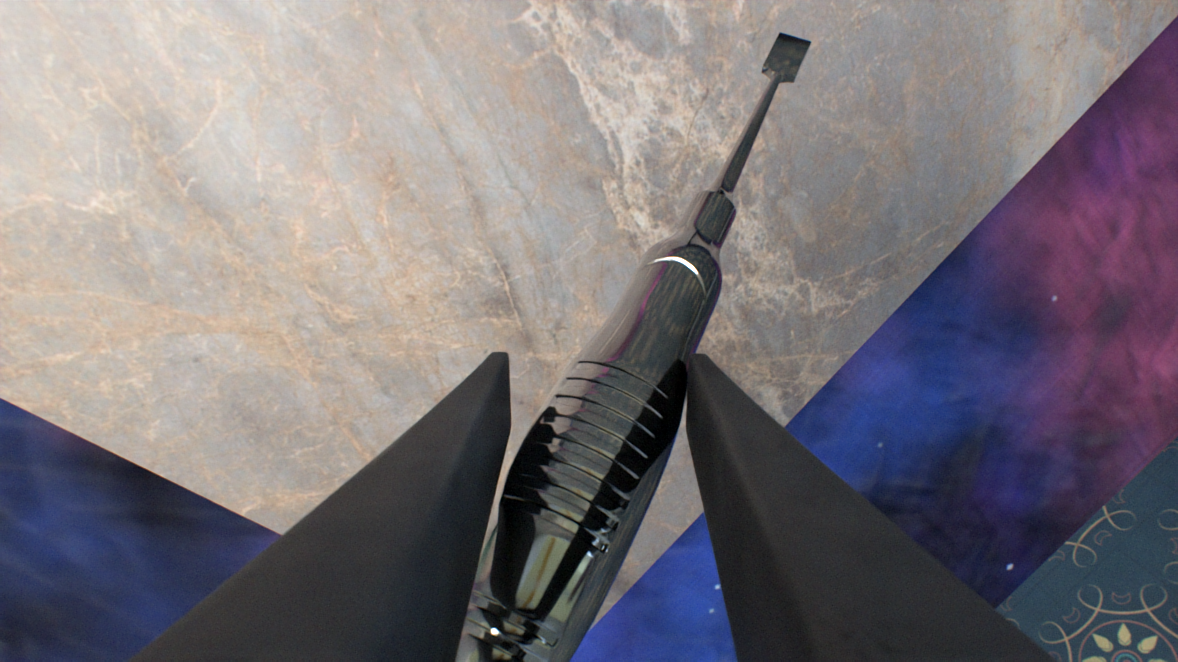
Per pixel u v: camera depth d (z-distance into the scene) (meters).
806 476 0.101
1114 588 0.582
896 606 0.072
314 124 0.356
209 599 0.073
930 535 0.580
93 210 0.346
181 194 0.352
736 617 0.103
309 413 0.410
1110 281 0.527
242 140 0.350
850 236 0.456
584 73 0.379
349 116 0.358
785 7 0.392
